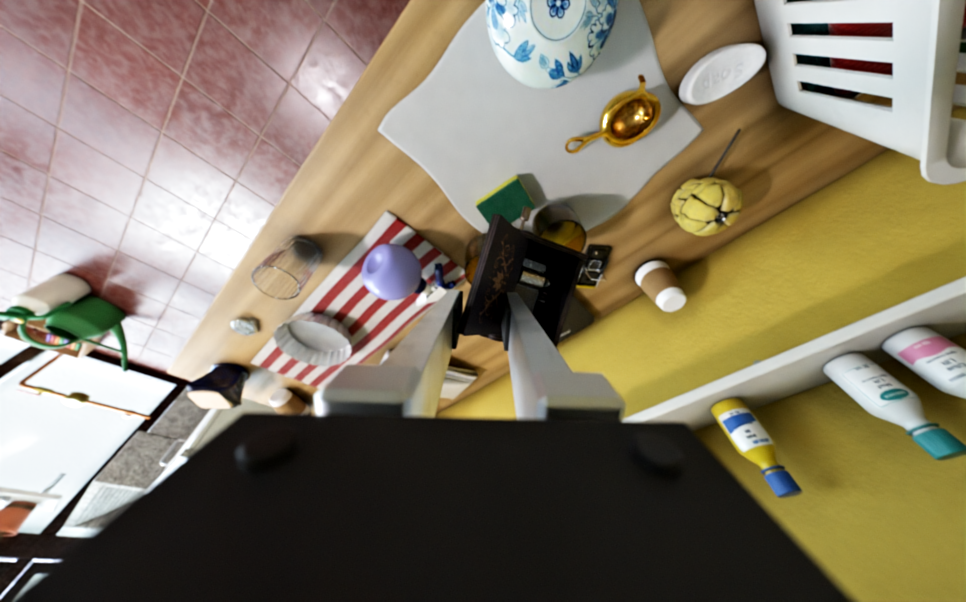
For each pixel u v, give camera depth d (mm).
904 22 229
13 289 1530
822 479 335
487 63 369
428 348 80
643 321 606
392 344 693
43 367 1650
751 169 480
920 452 302
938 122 244
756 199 515
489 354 742
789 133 447
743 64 365
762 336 451
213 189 1278
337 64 1037
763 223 549
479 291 129
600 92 396
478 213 496
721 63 365
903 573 273
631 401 531
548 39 282
